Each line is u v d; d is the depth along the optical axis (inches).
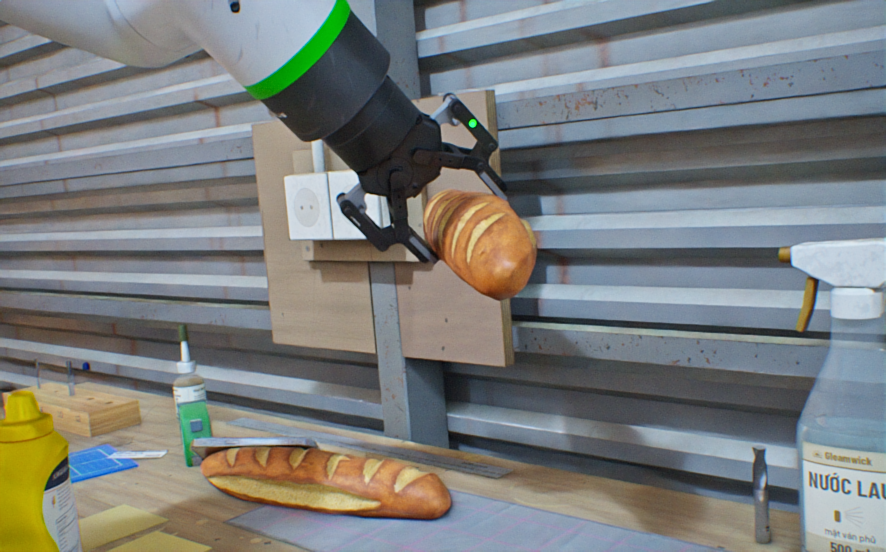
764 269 38.88
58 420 55.29
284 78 27.27
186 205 65.57
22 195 83.30
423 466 42.84
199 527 37.47
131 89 69.00
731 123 38.88
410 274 47.04
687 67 38.92
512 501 37.50
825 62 33.01
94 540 36.86
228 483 40.69
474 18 46.98
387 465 37.04
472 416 49.95
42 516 27.69
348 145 29.47
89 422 52.75
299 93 27.66
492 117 42.69
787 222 37.19
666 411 42.91
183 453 48.14
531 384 47.51
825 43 35.37
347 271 50.14
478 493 38.73
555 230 44.49
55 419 55.53
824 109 36.35
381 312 48.84
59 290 79.36
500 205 30.40
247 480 40.06
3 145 84.37
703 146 38.96
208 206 64.30
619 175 41.92
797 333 37.76
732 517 34.08
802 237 36.74
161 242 67.53
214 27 26.32
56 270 80.86
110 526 38.27
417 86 48.65
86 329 76.94
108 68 68.96
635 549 31.94
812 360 34.84
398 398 48.92
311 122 28.38
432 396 50.03
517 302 46.63
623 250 42.45
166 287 67.93
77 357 78.83
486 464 42.39
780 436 39.43
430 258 33.00
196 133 63.87
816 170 36.65
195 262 66.62
